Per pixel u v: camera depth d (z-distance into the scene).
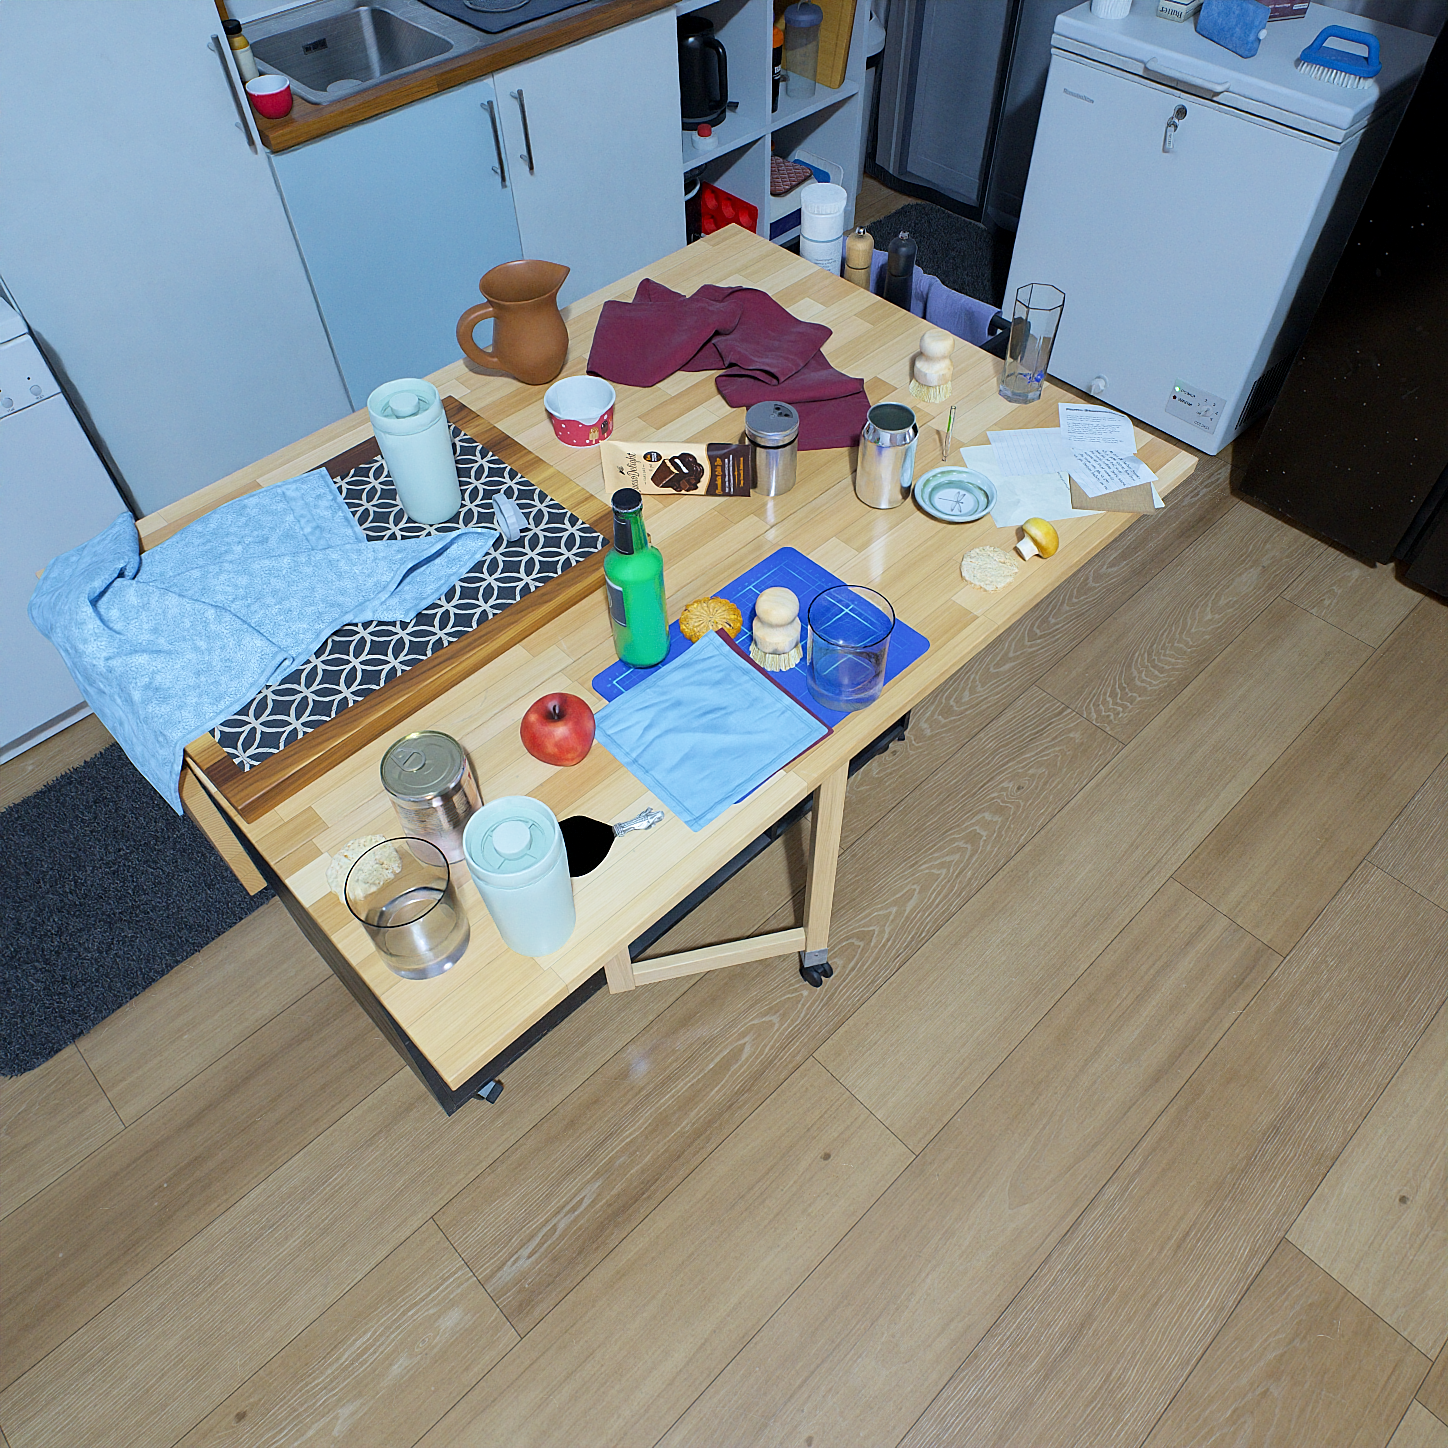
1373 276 2.137
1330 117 2.147
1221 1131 1.754
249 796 1.043
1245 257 2.427
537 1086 1.816
